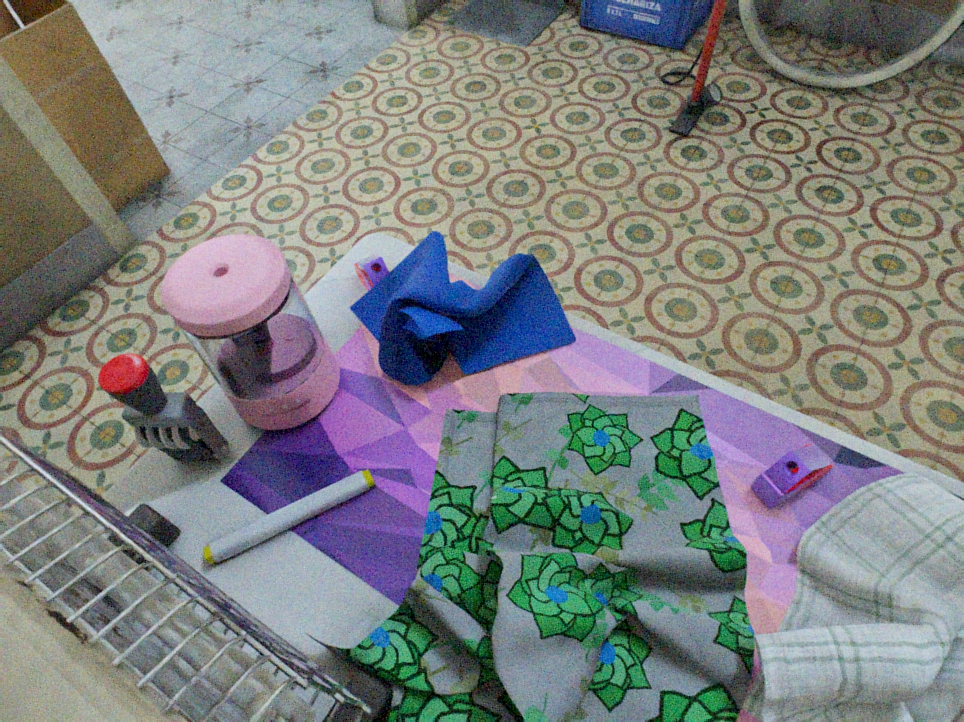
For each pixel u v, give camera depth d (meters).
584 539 0.399
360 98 2.137
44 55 1.529
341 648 0.340
